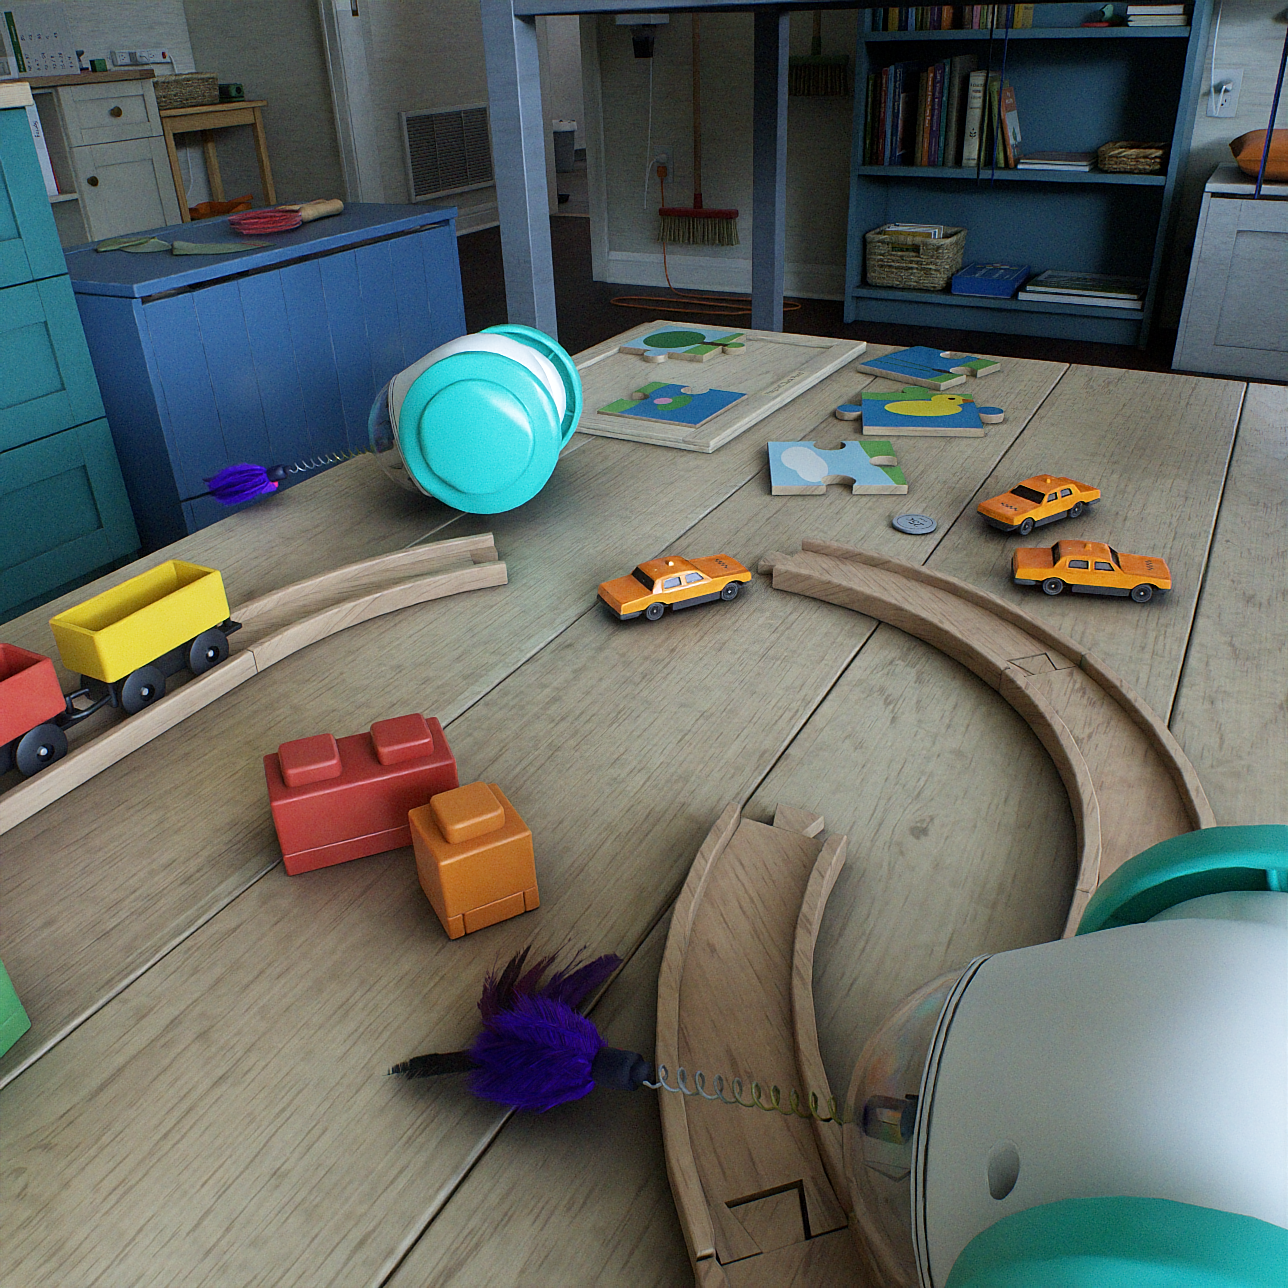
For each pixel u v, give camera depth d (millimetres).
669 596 535
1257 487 661
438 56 4699
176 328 1728
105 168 3811
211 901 373
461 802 352
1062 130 3073
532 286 1485
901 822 398
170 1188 279
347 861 389
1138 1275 146
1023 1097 186
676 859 385
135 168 3912
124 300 1655
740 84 3467
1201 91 2893
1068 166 2895
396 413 632
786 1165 273
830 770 427
